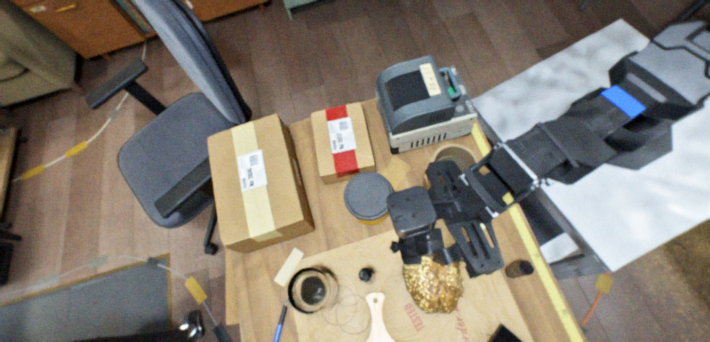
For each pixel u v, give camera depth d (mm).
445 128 688
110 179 1877
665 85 430
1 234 1719
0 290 1711
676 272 1321
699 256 1332
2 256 1719
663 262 1340
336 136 730
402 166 744
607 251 704
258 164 678
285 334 646
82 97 2153
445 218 385
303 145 800
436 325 614
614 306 1305
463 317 613
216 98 1021
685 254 1340
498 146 346
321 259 691
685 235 1365
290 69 1992
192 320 1459
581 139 350
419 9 2029
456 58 1853
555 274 918
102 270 1672
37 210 1867
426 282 608
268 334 650
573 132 354
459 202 381
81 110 2111
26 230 1827
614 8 1830
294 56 2026
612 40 895
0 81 1880
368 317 636
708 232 1359
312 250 701
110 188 1853
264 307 671
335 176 713
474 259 387
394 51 1933
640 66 447
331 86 1902
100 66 2239
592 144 349
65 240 1768
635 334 1264
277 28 2137
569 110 386
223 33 2191
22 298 1676
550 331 586
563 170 362
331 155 715
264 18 2189
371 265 672
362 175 659
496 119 856
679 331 1250
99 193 1851
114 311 1584
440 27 1953
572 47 905
